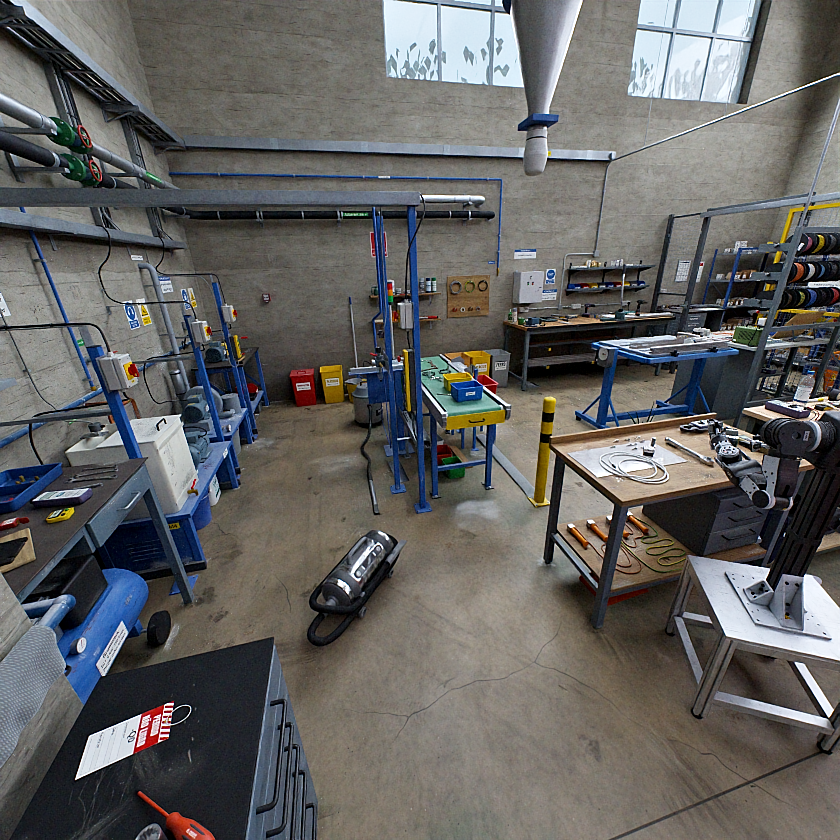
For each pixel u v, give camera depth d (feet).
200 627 6.230
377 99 13.706
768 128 17.772
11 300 5.958
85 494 4.636
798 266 10.911
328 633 6.054
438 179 15.067
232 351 11.955
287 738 3.037
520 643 5.794
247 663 2.804
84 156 8.123
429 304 16.940
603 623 6.068
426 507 9.083
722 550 6.241
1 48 6.372
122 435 5.779
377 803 4.117
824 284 12.538
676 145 17.006
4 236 5.973
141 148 11.111
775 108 17.492
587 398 15.966
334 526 8.562
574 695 5.077
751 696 4.997
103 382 5.449
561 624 6.075
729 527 6.046
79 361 7.346
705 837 3.798
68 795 2.122
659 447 6.167
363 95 13.563
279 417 15.018
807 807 3.980
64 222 6.759
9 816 2.239
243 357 13.392
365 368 10.745
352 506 9.259
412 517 8.780
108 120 9.366
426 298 16.820
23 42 6.748
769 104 17.351
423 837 3.861
